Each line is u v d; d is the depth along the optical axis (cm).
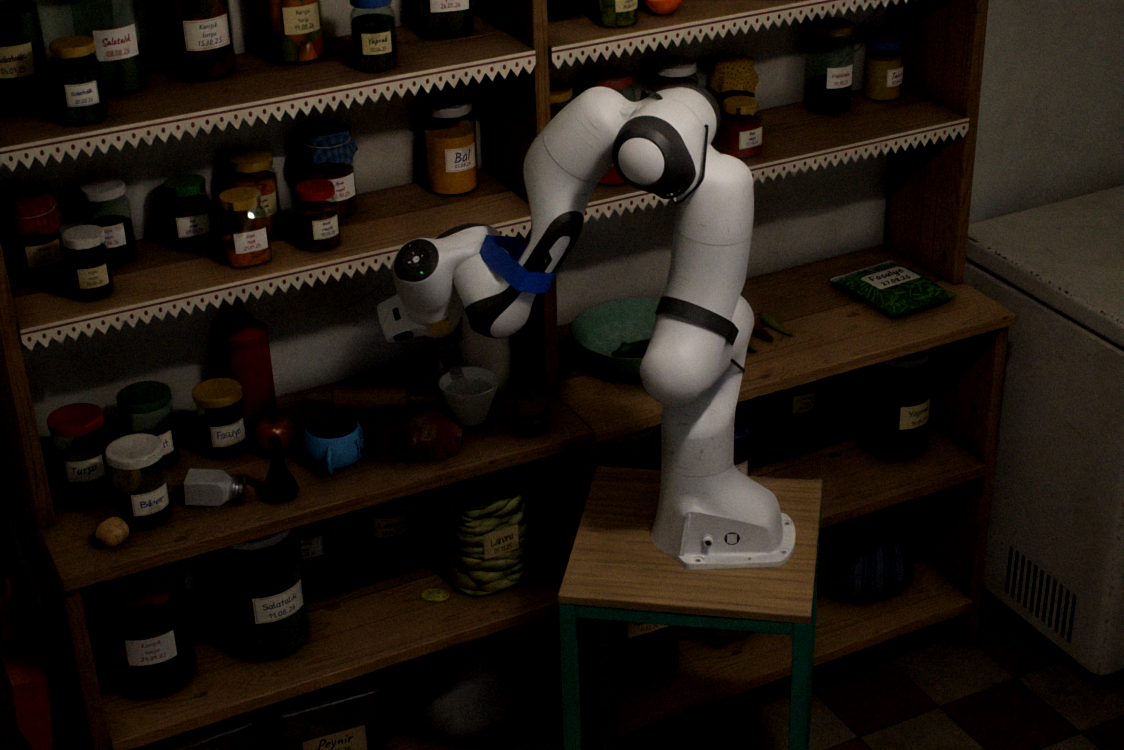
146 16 281.4
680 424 260.0
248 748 312.7
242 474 296.9
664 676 353.8
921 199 356.6
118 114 265.5
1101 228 366.6
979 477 357.6
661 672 355.0
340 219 301.2
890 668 373.1
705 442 259.6
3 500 305.3
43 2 273.2
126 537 278.6
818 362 326.4
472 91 313.7
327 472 296.7
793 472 356.8
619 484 287.6
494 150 313.7
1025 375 358.5
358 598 322.4
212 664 306.3
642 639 348.1
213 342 311.1
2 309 265.4
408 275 259.3
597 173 248.7
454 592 323.2
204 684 301.4
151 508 280.6
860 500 346.9
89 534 281.9
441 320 269.8
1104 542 348.4
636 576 264.5
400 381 324.6
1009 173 381.4
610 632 306.0
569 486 319.2
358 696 317.1
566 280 340.0
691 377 247.1
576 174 247.8
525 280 255.8
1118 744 349.8
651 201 310.7
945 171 347.2
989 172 378.6
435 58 285.0
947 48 337.5
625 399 316.1
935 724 356.8
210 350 311.4
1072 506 354.8
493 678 334.4
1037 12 366.0
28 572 289.5
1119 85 385.4
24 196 279.5
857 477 354.4
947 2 334.2
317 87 273.9
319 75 279.1
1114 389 335.0
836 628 366.2
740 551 267.1
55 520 284.5
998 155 377.7
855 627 366.4
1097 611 355.5
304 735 315.9
